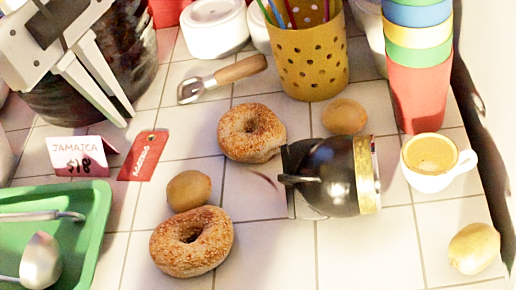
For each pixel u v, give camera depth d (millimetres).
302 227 609
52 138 724
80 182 699
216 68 849
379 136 681
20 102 907
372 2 652
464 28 703
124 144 768
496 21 542
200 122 768
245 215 637
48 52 493
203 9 880
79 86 540
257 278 574
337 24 678
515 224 557
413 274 537
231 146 676
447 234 560
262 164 688
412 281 531
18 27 468
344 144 562
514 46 494
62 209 697
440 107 633
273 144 675
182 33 944
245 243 609
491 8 552
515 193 551
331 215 575
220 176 688
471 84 713
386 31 580
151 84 856
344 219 604
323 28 666
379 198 547
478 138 710
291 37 675
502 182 604
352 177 546
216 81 795
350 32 848
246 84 806
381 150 664
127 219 668
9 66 469
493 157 637
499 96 578
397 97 638
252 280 573
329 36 679
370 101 729
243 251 602
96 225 641
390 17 560
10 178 770
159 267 596
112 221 670
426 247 556
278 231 611
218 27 830
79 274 616
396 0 536
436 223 573
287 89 757
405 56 577
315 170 560
